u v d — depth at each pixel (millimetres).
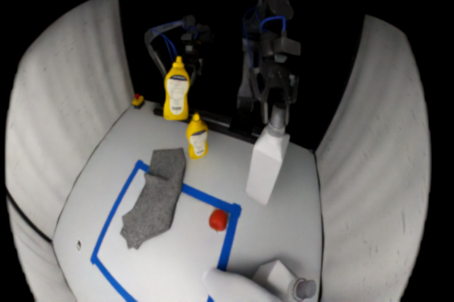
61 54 218
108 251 372
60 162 381
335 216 402
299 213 512
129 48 1166
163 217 468
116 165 597
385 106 157
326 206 480
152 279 357
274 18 185
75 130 467
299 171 634
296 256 414
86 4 214
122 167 594
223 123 795
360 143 306
